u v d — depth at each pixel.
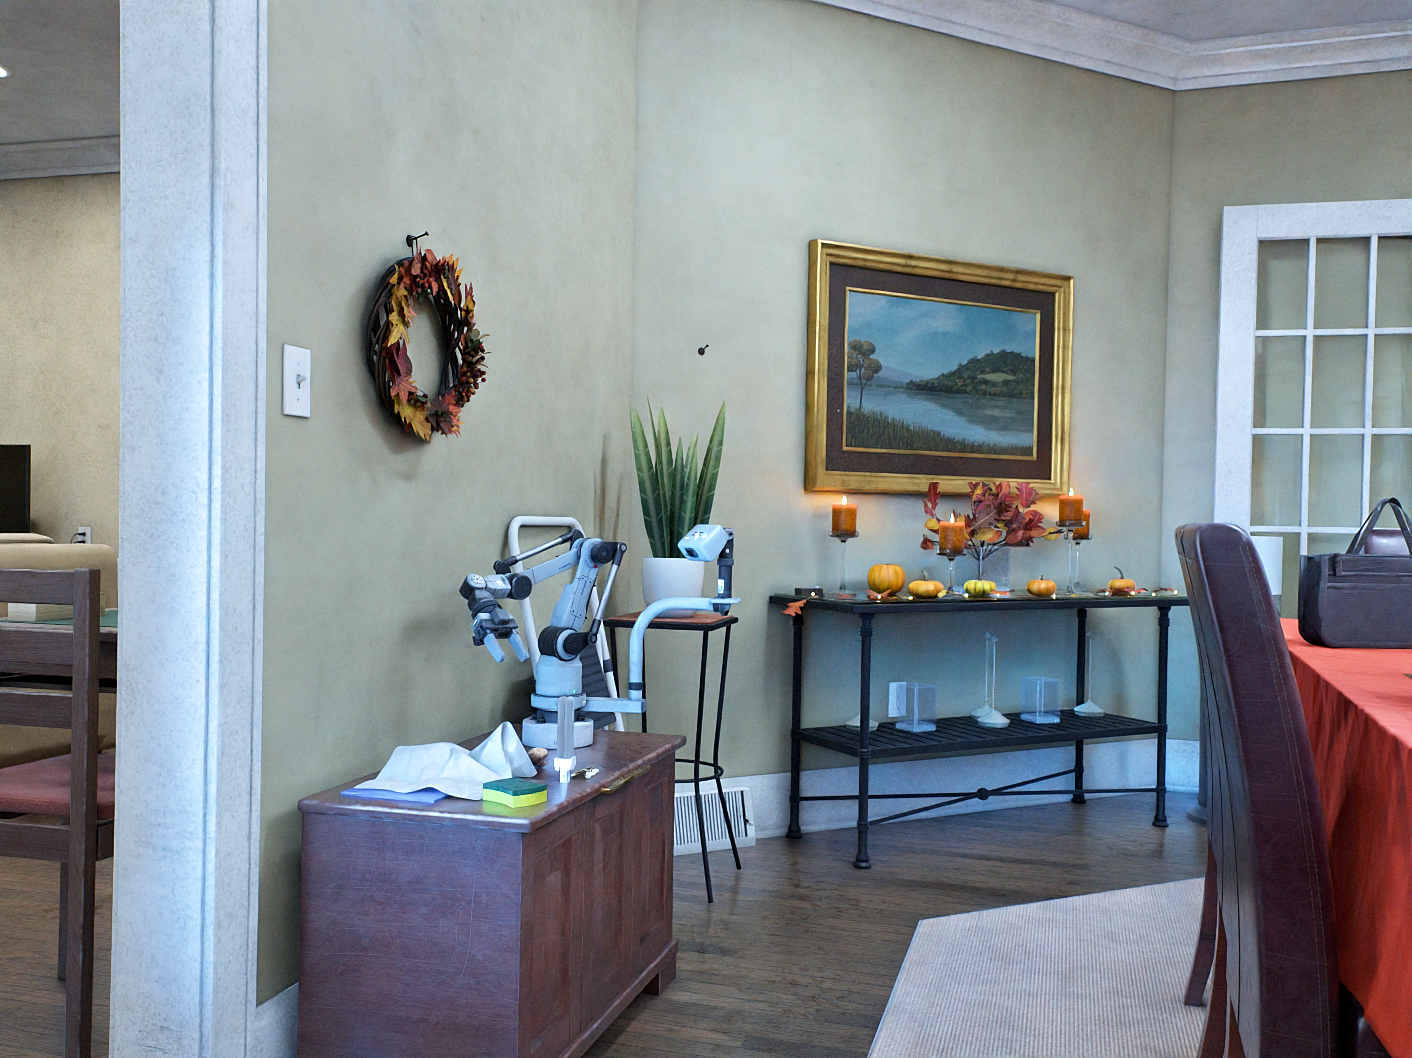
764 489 3.838
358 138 2.221
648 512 3.321
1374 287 4.378
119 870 1.897
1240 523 4.465
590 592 2.565
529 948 1.942
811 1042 2.342
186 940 1.863
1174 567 4.656
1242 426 4.460
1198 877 3.506
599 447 3.373
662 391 3.664
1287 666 1.313
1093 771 4.502
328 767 2.170
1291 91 4.531
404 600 2.403
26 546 4.129
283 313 2.021
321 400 2.126
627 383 3.574
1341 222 4.392
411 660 2.433
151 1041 1.882
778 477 3.862
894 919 3.072
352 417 2.217
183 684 1.862
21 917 3.006
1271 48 4.475
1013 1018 2.463
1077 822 4.119
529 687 2.968
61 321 6.126
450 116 2.542
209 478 1.851
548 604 3.065
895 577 3.843
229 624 1.881
